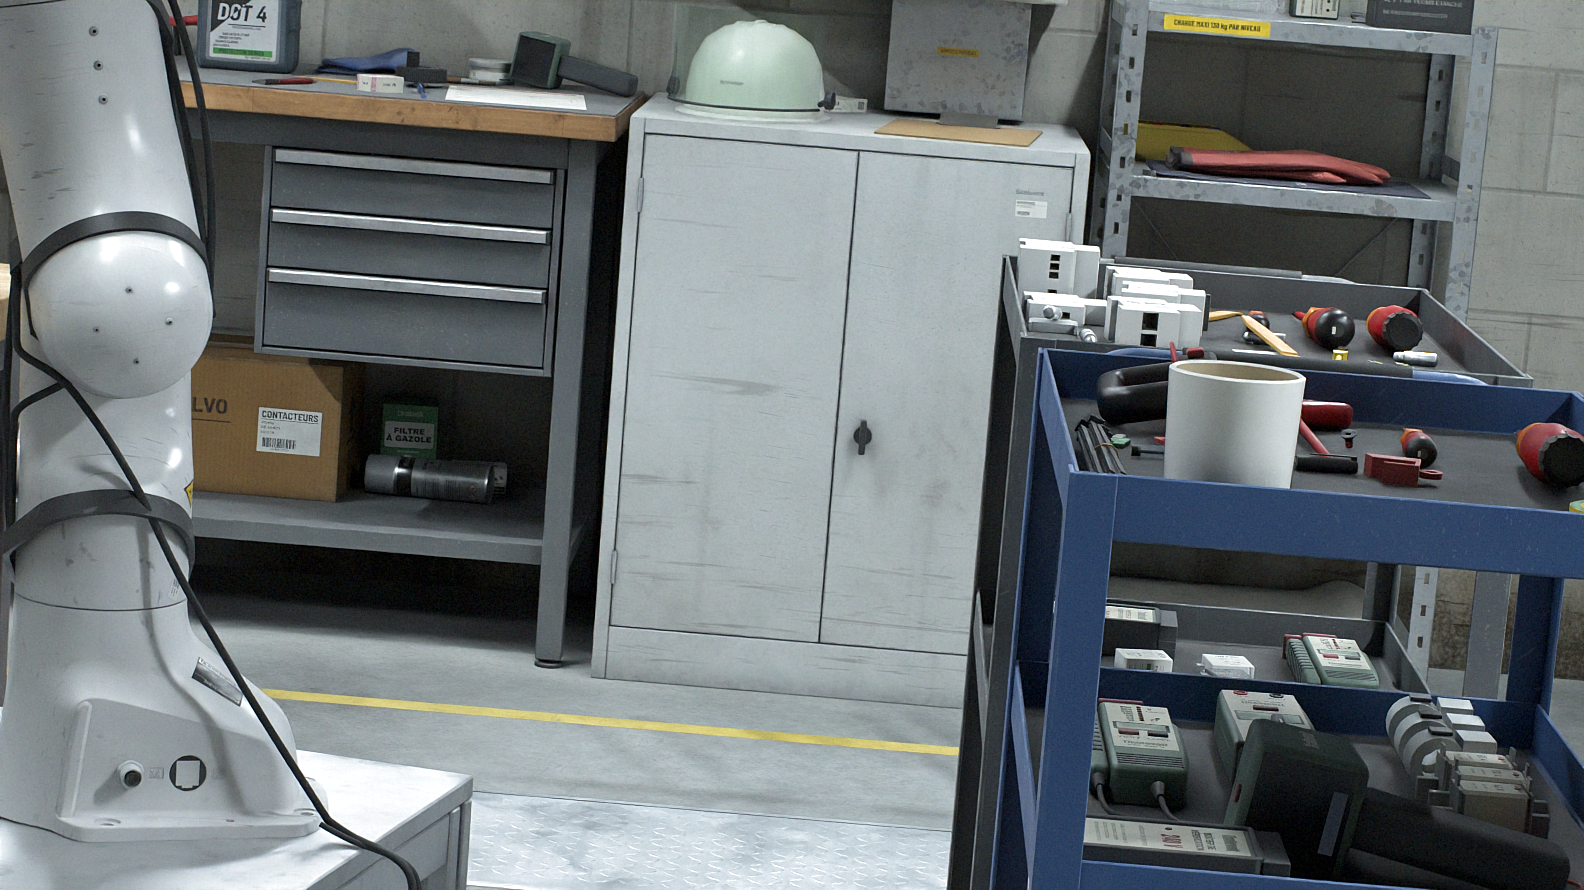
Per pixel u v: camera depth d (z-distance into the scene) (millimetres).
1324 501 2077
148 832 2283
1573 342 5919
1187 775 2478
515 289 5407
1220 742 2541
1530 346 5923
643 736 5135
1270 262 5914
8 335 2330
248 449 5723
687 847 4575
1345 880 2246
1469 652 2846
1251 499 2078
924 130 5472
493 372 5440
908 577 5425
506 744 5029
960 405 5380
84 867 2217
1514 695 2636
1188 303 3179
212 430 5721
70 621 2286
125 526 2280
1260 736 2233
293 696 5204
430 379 5990
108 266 2187
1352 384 2599
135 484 2275
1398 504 2076
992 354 5366
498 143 5384
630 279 5365
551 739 5077
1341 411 2542
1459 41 5430
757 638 5450
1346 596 5830
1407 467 2331
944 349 5367
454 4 5888
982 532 3450
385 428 5872
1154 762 2393
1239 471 2088
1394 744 2553
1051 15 5860
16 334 2309
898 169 5326
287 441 5719
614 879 4409
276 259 5423
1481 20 5839
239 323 5985
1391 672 3381
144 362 2195
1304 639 3378
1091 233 5906
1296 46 5856
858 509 5410
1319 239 5905
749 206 5342
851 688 5455
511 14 5888
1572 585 5985
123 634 2292
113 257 2190
